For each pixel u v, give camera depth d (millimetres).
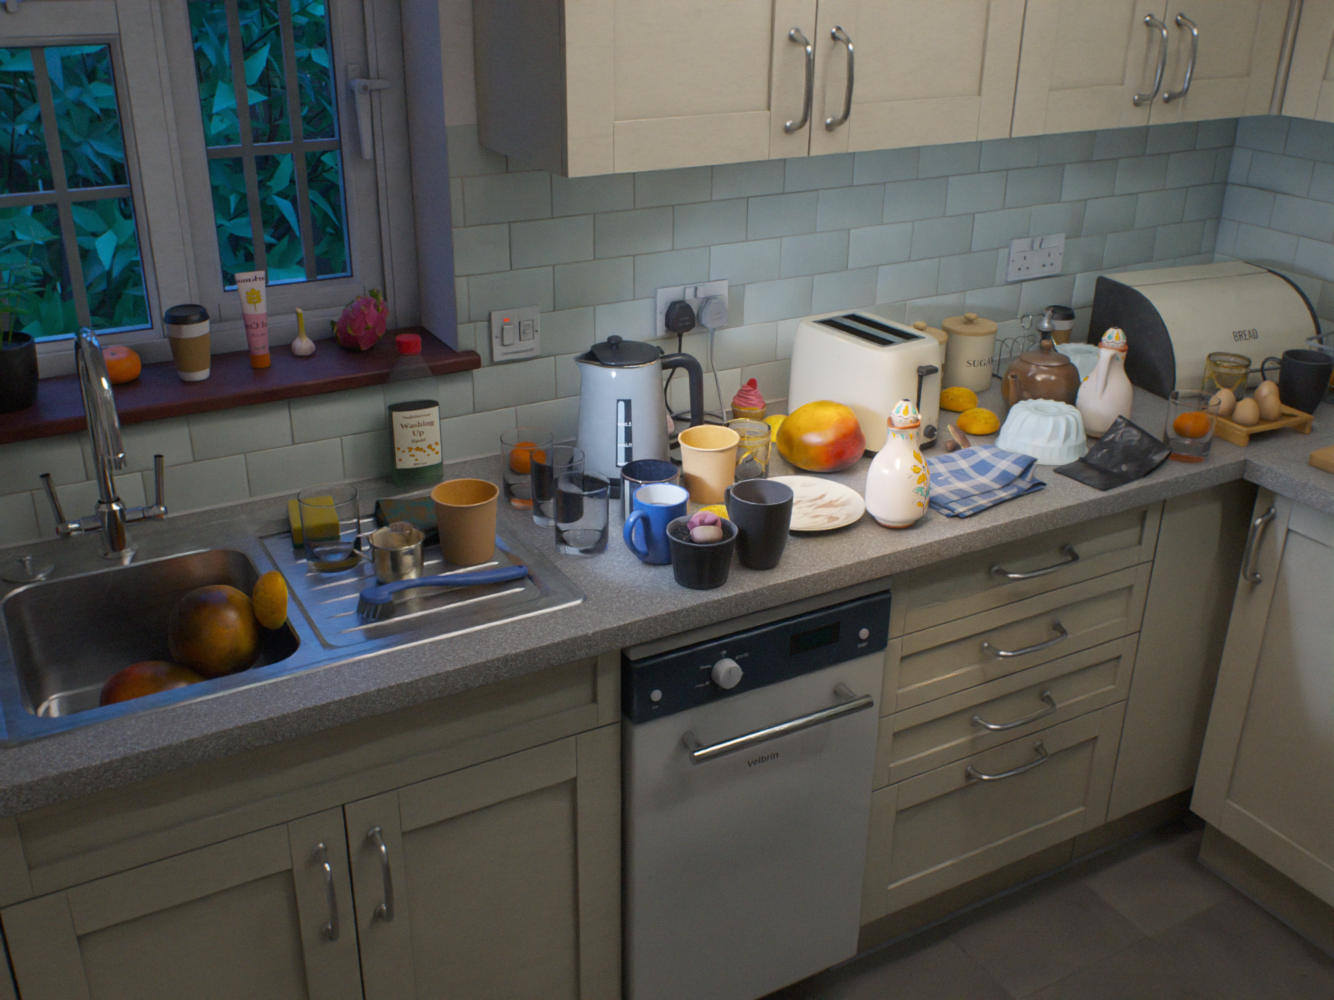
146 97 1948
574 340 2254
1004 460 2166
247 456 2045
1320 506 2170
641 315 2302
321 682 1593
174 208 2024
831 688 2012
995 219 2625
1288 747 2379
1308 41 2350
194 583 1919
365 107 2073
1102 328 2685
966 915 2543
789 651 1932
